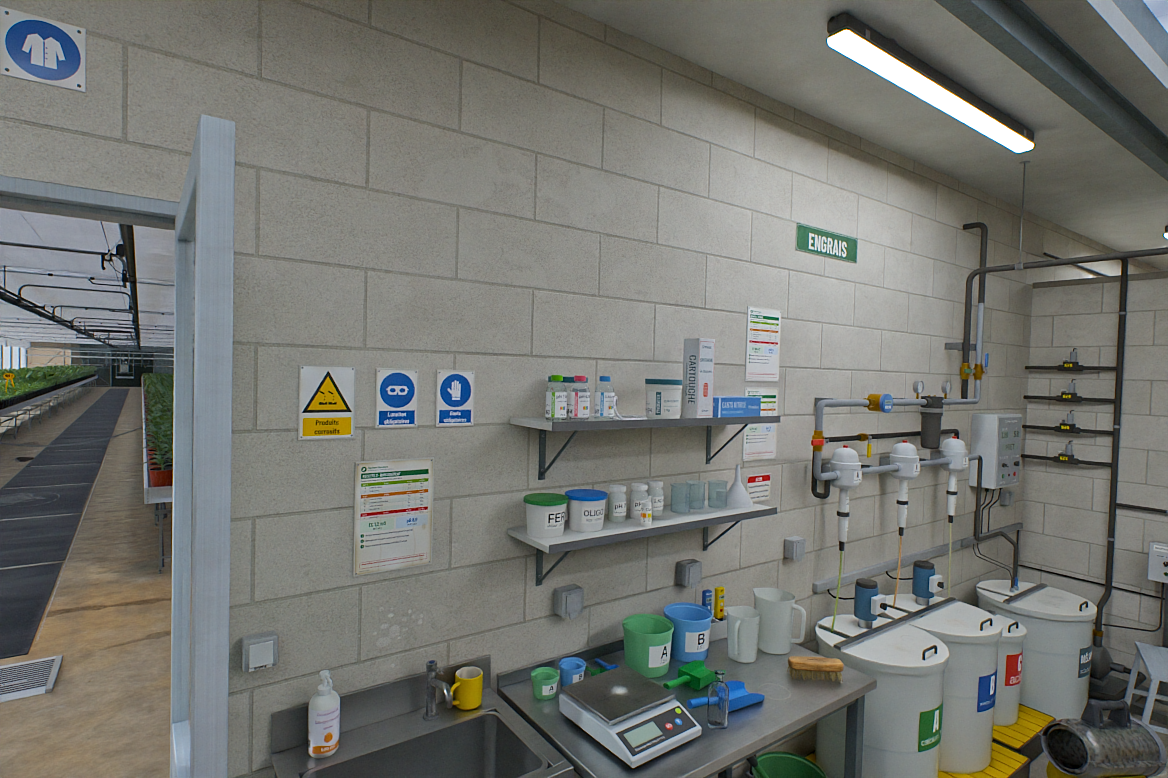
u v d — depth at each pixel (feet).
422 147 5.589
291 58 4.938
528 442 6.354
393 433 5.533
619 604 7.149
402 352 5.553
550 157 6.379
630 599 7.244
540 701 5.929
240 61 4.734
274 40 4.863
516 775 5.379
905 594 10.450
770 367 8.559
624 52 6.887
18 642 13.034
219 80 4.659
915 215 10.724
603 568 6.991
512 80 6.091
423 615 5.763
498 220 6.060
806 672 6.541
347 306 5.261
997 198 12.609
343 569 5.324
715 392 7.954
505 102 6.056
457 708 5.766
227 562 2.742
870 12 6.375
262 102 4.831
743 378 8.261
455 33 5.730
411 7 5.483
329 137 5.126
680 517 6.908
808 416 9.138
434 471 5.772
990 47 6.976
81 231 15.146
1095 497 12.913
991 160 10.509
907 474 9.910
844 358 9.627
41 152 4.090
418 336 5.634
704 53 7.278
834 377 9.489
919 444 11.112
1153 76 7.524
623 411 7.074
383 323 5.444
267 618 4.991
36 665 12.007
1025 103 8.342
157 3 4.421
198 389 2.654
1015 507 13.745
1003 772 9.032
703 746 5.282
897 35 6.786
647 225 7.179
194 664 2.687
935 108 8.571
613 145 6.847
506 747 5.529
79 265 20.649
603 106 6.747
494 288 6.062
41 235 15.891
